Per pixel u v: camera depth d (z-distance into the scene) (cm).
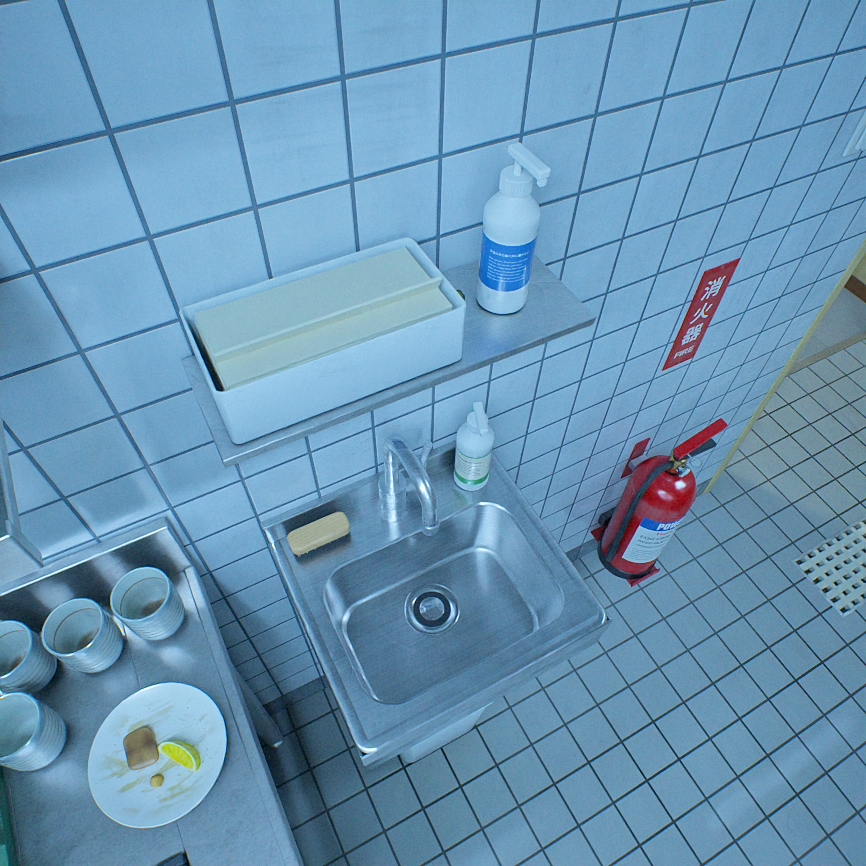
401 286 64.9
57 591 83.3
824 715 164.0
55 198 51.1
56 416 66.3
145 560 87.5
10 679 76.5
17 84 44.4
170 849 73.2
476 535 112.1
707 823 149.3
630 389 125.4
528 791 153.1
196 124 52.3
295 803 150.8
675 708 164.9
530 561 103.6
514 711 164.0
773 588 184.9
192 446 79.2
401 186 66.3
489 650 103.8
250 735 80.1
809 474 208.7
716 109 80.0
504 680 89.2
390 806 150.8
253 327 61.1
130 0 44.1
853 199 113.3
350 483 102.1
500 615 107.4
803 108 88.0
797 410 224.7
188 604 90.9
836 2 76.2
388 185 65.4
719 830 148.5
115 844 73.4
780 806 151.5
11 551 33.9
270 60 51.4
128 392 68.6
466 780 154.4
